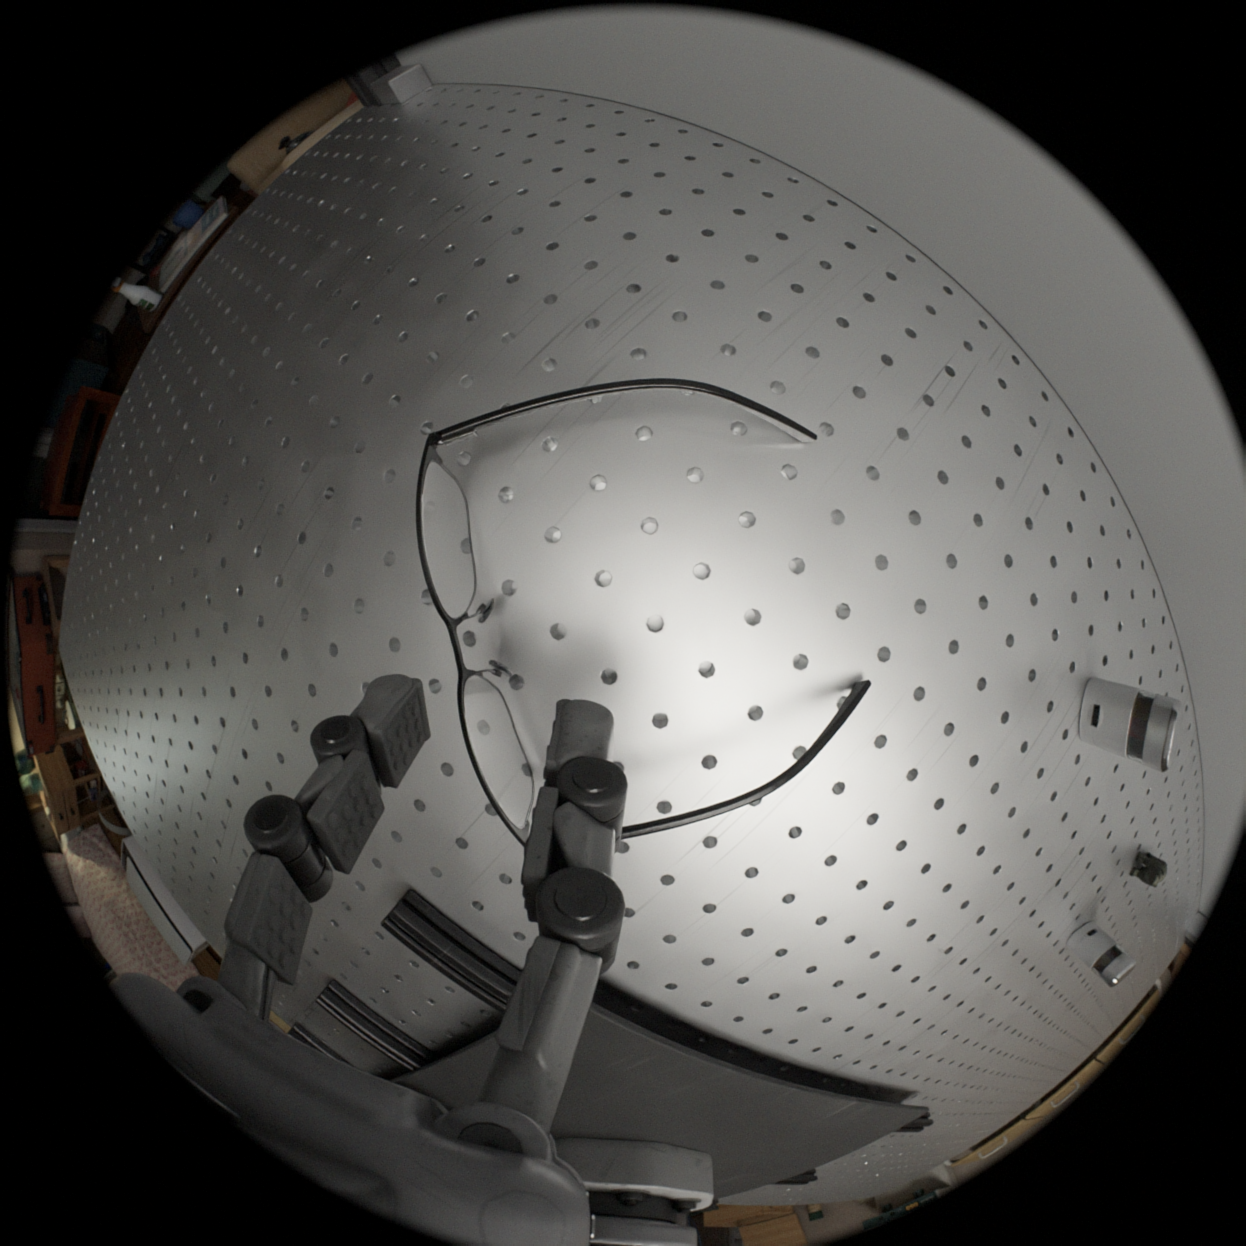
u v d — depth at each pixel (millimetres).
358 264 164
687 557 171
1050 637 165
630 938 188
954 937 181
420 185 157
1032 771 171
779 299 159
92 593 197
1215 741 134
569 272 162
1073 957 181
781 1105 170
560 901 58
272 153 397
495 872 188
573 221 158
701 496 169
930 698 171
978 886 178
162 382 176
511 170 155
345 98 381
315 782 68
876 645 170
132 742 204
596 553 173
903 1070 195
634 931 187
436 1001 201
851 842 178
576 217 158
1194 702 155
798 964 186
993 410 157
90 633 201
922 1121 185
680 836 181
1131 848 171
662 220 156
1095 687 156
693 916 185
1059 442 154
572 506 172
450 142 151
